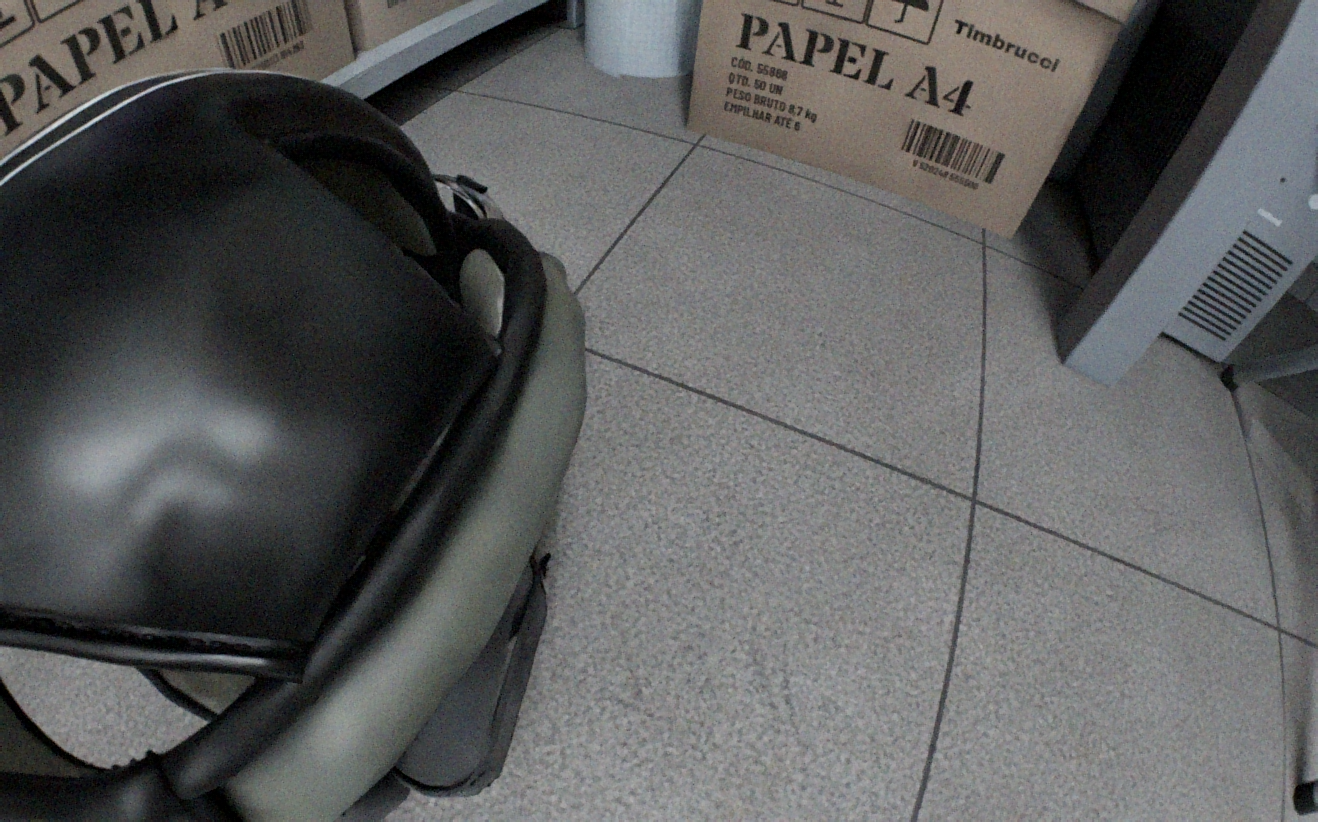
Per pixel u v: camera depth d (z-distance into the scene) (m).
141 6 0.306
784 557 0.355
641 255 0.513
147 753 0.070
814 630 0.328
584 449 0.392
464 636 0.112
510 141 0.624
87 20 0.272
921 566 0.354
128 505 0.069
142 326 0.076
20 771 0.071
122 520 0.068
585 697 0.300
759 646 0.321
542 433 0.136
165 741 0.254
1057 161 0.677
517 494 0.128
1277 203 0.349
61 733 0.241
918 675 0.313
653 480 0.382
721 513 0.371
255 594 0.075
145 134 0.090
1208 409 0.461
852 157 0.603
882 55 0.504
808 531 0.366
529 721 0.290
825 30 0.509
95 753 0.240
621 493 0.375
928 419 0.426
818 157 0.621
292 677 0.080
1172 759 0.271
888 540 0.365
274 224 0.093
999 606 0.339
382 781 0.153
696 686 0.307
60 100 0.283
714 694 0.304
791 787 0.275
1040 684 0.307
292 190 0.100
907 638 0.326
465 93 0.700
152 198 0.084
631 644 0.319
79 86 0.292
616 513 0.366
